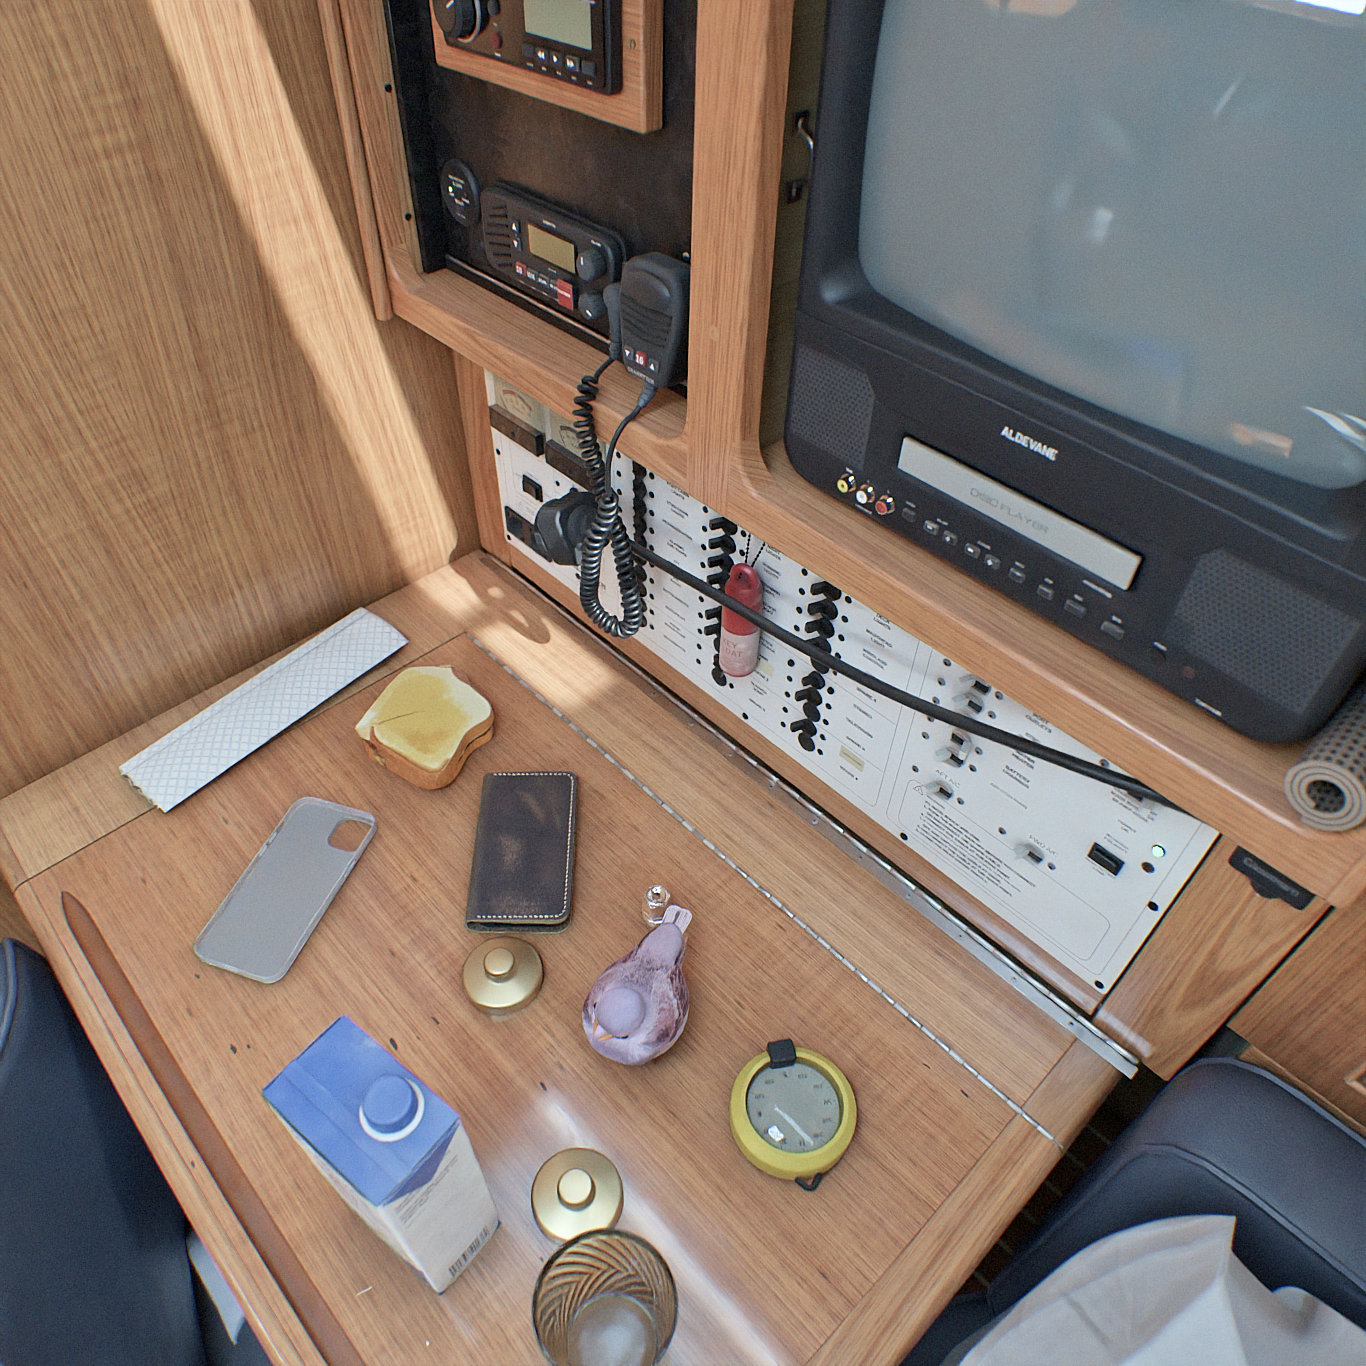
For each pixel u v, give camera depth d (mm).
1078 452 465
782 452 662
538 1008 728
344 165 768
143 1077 684
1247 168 356
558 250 709
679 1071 697
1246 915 567
